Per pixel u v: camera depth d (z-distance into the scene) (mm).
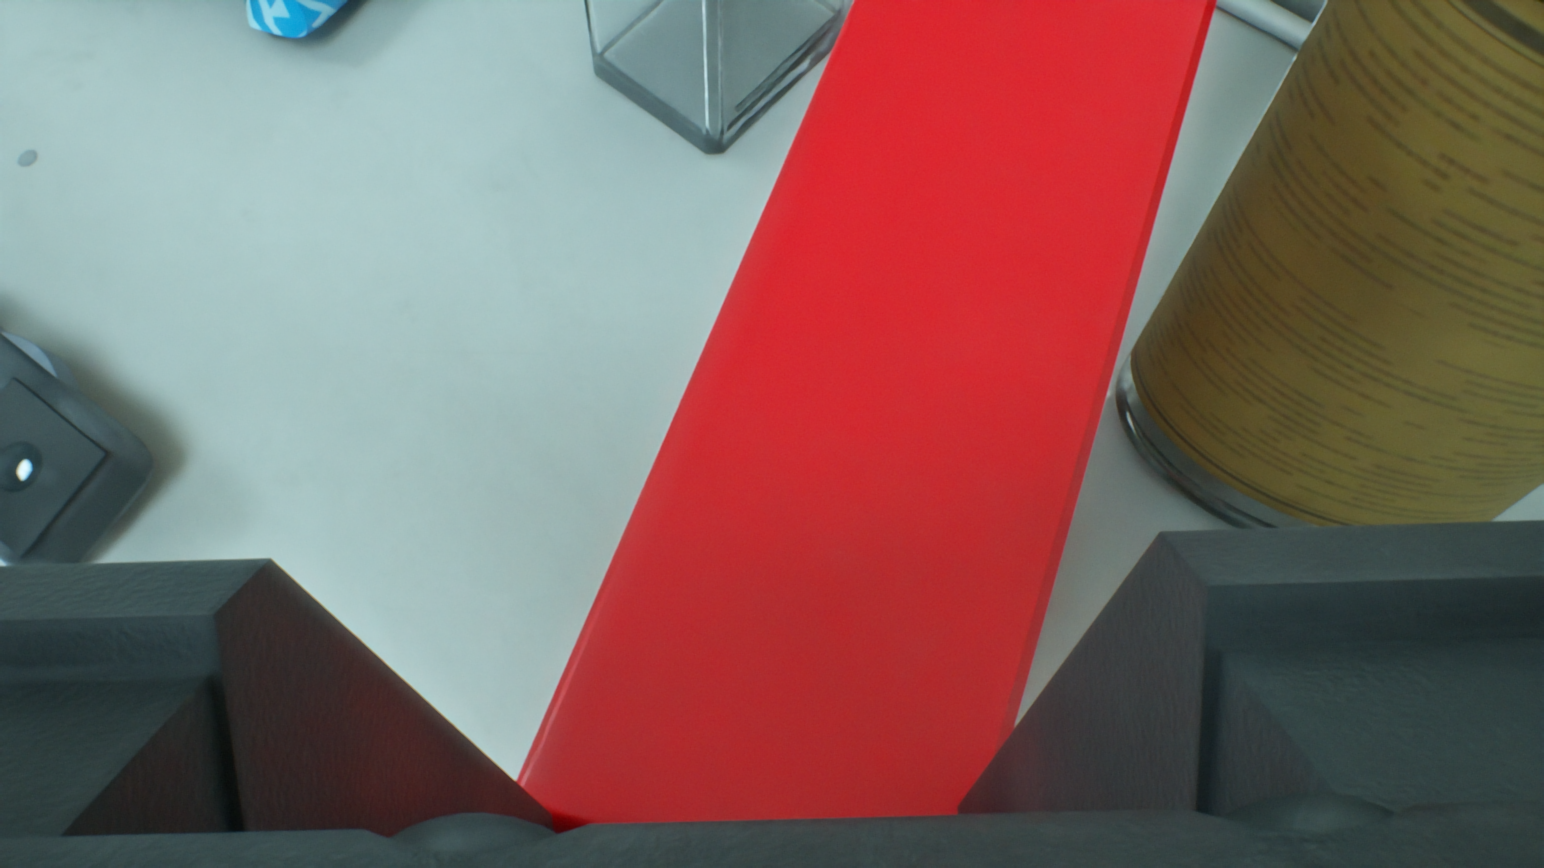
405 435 280
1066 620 264
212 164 310
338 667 53
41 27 327
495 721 254
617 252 300
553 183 308
